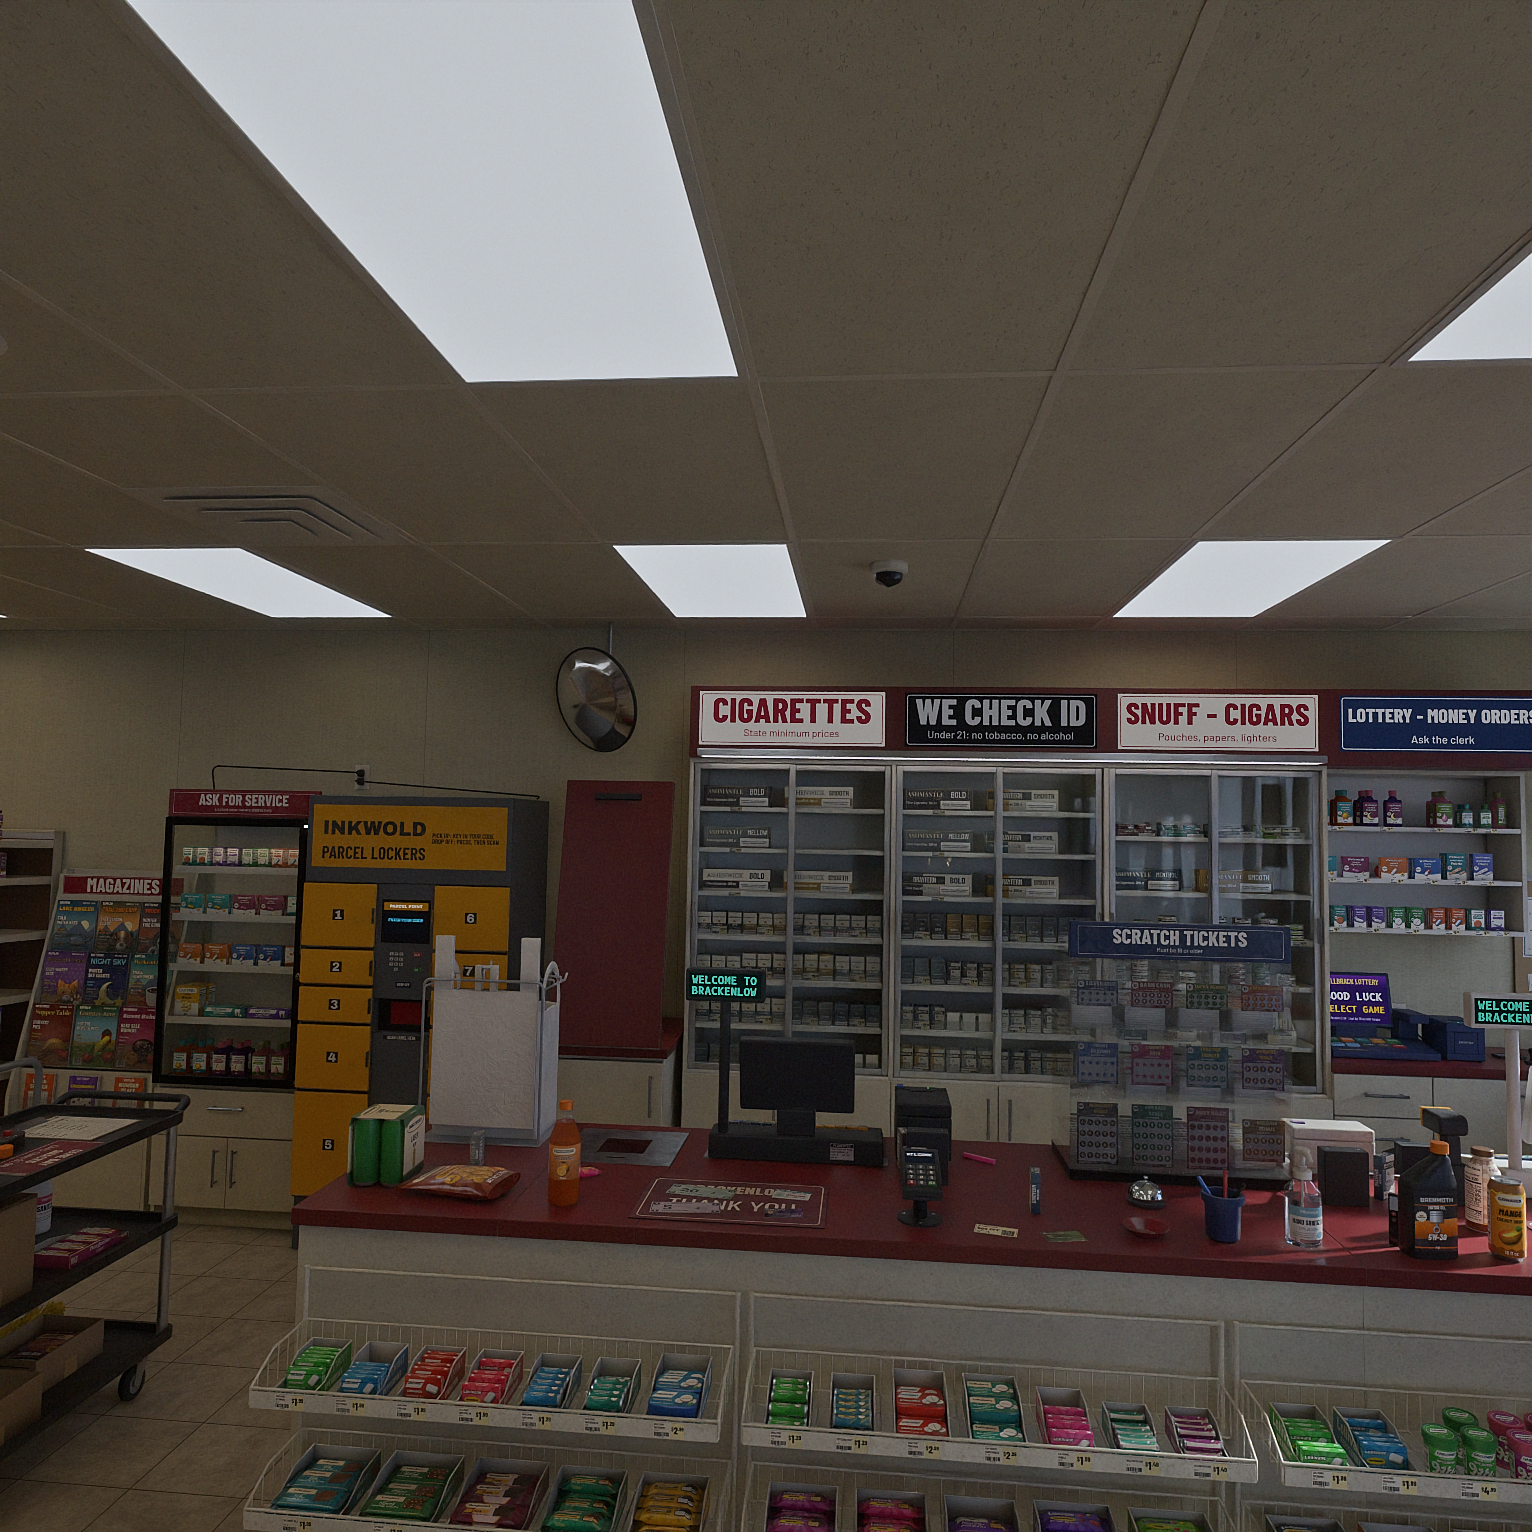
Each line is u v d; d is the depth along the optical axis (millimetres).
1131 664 4736
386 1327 2351
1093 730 4273
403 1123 2521
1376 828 4358
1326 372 2090
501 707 5001
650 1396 2117
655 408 2333
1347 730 4180
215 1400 3278
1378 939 4564
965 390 2207
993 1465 2211
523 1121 2873
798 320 1917
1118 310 1859
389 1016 4495
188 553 3679
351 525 3245
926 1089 2922
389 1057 4437
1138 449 2526
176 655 5174
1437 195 1510
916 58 1262
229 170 1505
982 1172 2703
